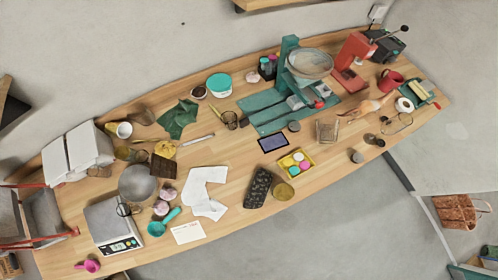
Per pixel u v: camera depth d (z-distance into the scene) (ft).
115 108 2.097
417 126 2.287
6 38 0.661
